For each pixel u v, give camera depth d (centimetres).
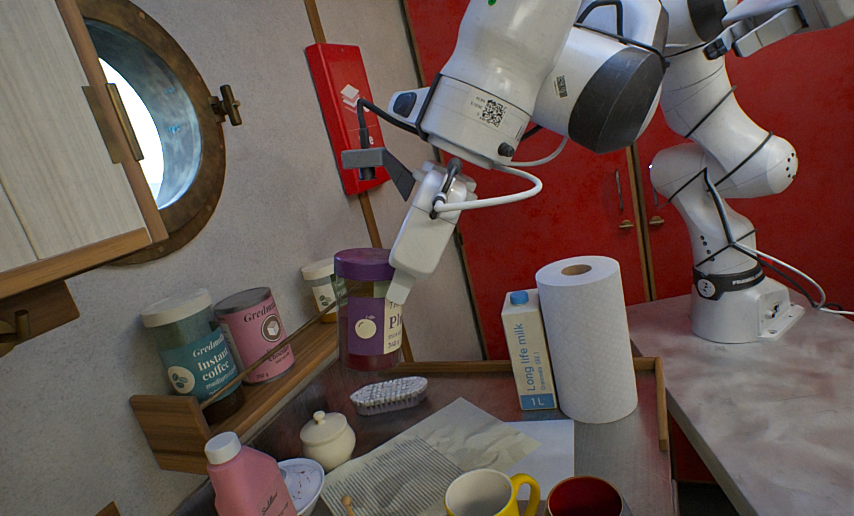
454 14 138.6
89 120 26.1
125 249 27.1
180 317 59.2
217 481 51.1
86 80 26.2
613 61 42.4
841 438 67.5
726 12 66.4
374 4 131.2
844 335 89.1
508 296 83.7
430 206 35.6
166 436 60.1
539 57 38.3
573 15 38.8
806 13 42.9
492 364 96.6
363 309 44.7
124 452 60.2
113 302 61.0
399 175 43.5
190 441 58.4
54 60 24.9
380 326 45.4
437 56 144.4
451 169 34.9
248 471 52.6
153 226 28.8
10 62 23.2
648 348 100.9
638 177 134.8
